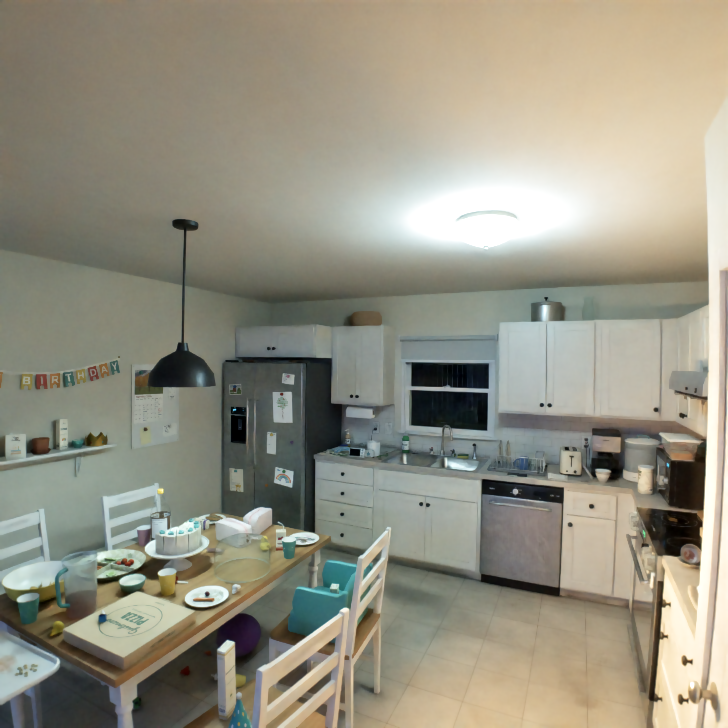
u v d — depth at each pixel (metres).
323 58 0.959
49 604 1.736
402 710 2.165
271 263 3.045
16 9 0.778
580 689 2.289
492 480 3.493
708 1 0.742
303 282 3.762
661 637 1.753
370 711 2.157
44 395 2.865
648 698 1.952
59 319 2.951
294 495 3.992
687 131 1.203
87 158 1.433
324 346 4.288
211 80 1.035
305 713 1.370
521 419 3.925
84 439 3.122
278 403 4.069
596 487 3.115
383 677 2.415
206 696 2.225
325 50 0.932
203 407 4.180
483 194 1.749
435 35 0.881
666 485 2.666
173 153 1.414
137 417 3.513
